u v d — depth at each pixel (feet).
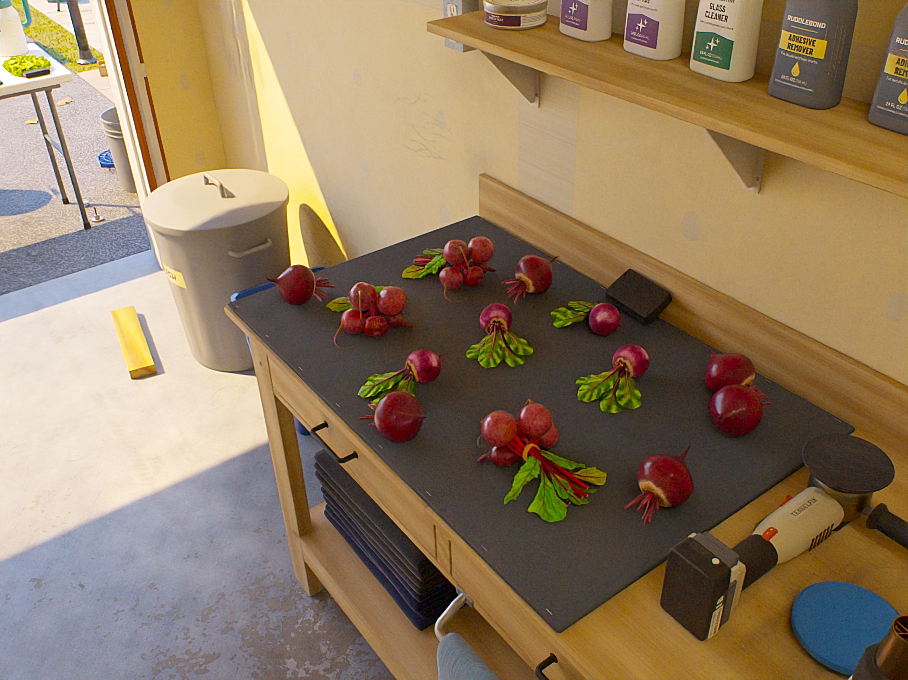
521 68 5.934
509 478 4.485
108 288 11.782
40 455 8.964
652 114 5.303
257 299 6.036
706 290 5.367
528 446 4.425
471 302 5.931
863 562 4.017
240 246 9.160
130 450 8.993
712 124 4.062
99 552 7.840
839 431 4.724
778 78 4.183
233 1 9.756
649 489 4.176
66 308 11.377
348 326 5.539
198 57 10.972
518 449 4.450
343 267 6.383
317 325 5.740
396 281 6.193
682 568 3.592
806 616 3.668
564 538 4.134
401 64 7.395
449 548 4.564
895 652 2.775
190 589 7.463
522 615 4.122
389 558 6.190
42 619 7.241
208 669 6.801
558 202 6.330
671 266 5.626
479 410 4.955
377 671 6.747
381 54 7.599
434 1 6.698
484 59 6.450
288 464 6.538
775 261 4.940
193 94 11.141
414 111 7.488
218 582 7.518
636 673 3.566
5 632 7.141
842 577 3.948
